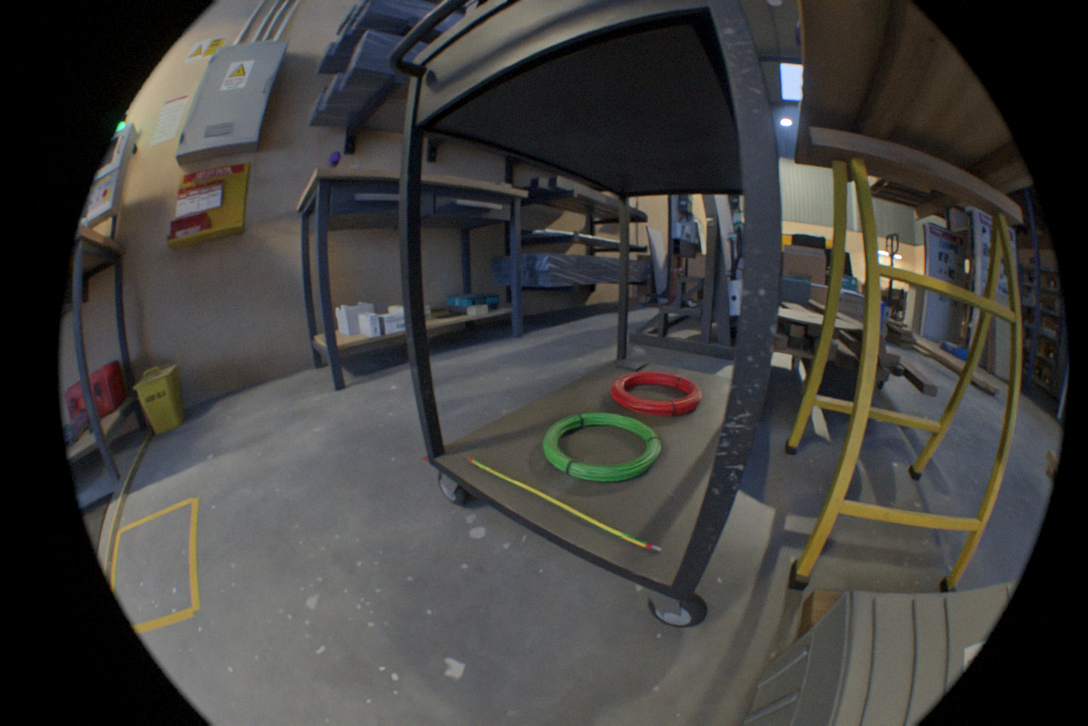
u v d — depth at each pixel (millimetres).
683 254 3506
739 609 300
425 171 1707
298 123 914
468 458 479
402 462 662
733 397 186
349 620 263
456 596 349
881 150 222
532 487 421
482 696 205
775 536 417
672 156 504
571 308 3261
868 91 149
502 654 267
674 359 1467
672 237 3378
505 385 1155
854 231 7830
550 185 1924
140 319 425
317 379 1192
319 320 1395
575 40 178
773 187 137
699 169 556
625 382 761
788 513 462
